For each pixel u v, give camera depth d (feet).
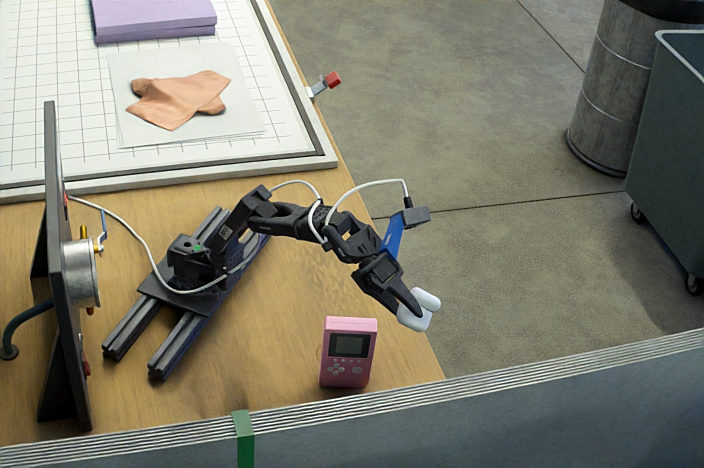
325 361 4.380
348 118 11.527
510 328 8.951
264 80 6.571
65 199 4.313
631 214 10.581
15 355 4.384
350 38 13.215
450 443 2.998
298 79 6.633
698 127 8.732
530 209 10.490
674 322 9.274
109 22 6.719
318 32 13.257
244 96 6.347
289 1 13.979
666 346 3.100
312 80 12.160
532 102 12.391
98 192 5.469
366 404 2.763
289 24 13.364
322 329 4.816
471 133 11.587
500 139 11.561
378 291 3.930
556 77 13.048
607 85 10.605
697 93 8.638
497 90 12.525
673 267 9.978
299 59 12.568
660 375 3.150
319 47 12.899
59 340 3.786
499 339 8.818
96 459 2.490
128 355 4.511
